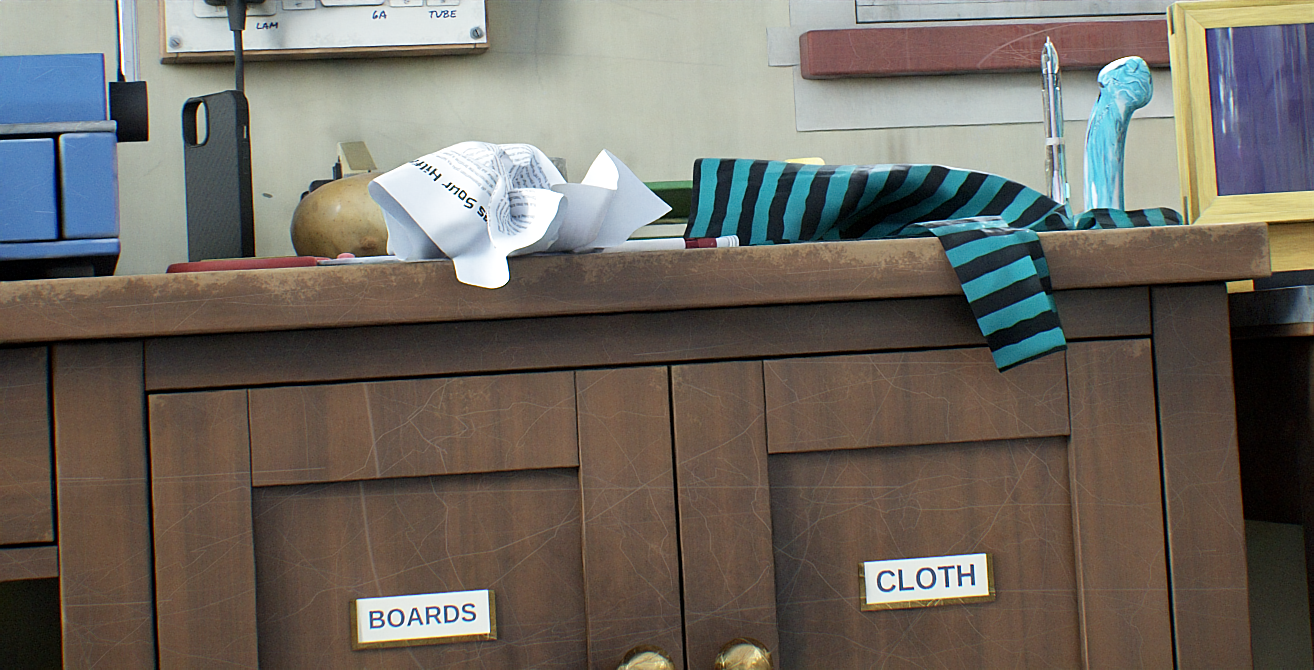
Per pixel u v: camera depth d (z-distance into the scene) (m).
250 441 1.591
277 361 1.599
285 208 2.178
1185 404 1.710
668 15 2.256
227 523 1.583
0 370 1.565
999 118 2.305
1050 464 1.697
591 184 1.684
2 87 1.755
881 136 2.285
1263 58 2.012
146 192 2.157
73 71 1.772
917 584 1.672
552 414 1.628
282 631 1.592
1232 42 2.012
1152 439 1.704
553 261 1.611
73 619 1.561
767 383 1.657
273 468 1.592
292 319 1.577
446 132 2.210
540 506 1.629
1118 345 1.705
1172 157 2.336
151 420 1.580
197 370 1.589
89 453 1.571
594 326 1.640
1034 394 1.691
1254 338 1.863
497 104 2.220
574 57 2.237
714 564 1.640
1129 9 2.336
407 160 2.201
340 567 1.602
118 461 1.574
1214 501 1.708
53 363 1.572
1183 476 1.705
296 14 2.148
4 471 1.560
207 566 1.579
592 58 2.240
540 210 1.597
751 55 2.268
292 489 1.600
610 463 1.632
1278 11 2.015
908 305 1.681
